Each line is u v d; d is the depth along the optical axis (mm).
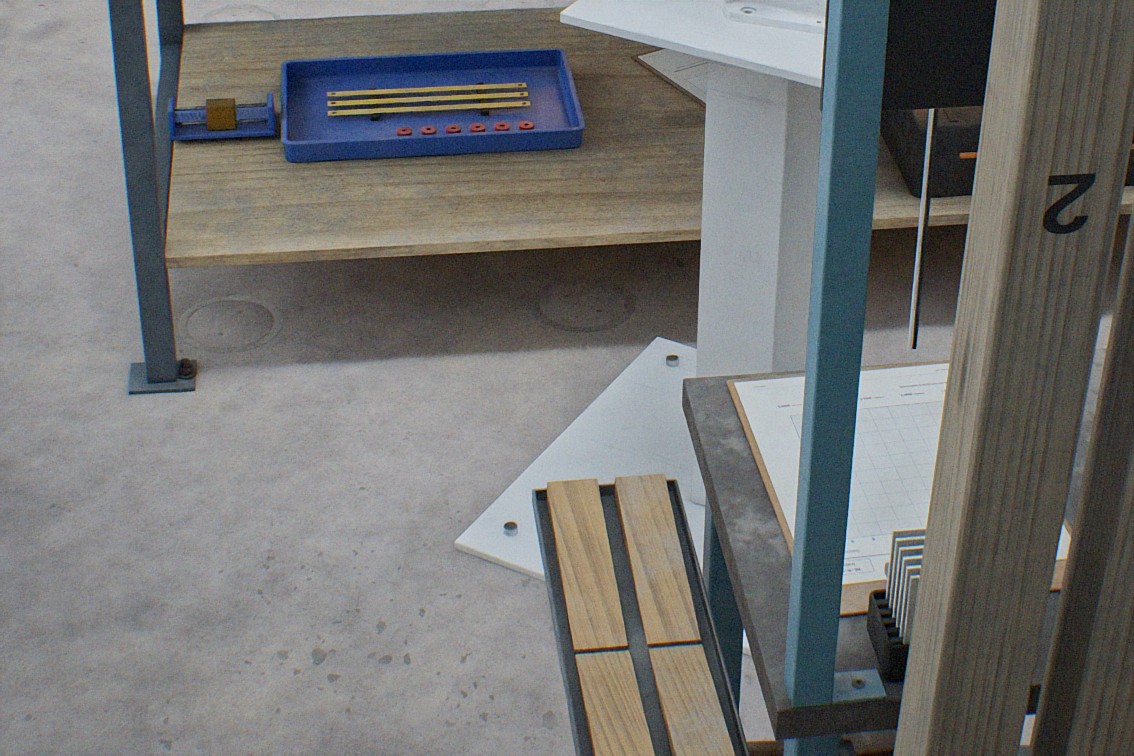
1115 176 1210
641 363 3039
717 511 1786
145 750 2357
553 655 2526
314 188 3059
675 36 2355
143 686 2448
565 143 3169
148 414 2915
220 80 3340
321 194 3045
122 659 2486
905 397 1910
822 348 1424
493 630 2561
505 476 2825
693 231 2994
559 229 2981
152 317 2919
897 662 1586
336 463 2836
